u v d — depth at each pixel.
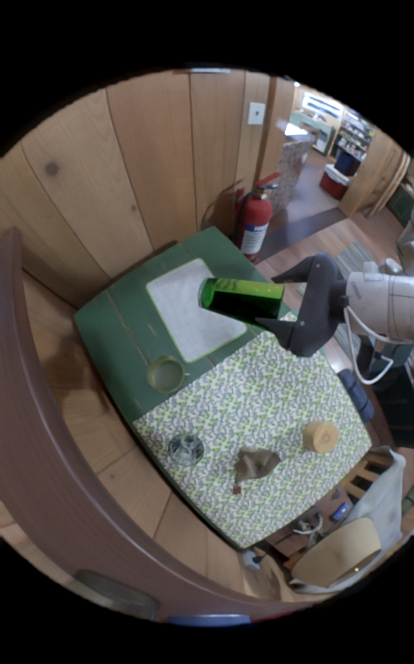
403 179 1.035
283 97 0.180
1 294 0.111
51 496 0.080
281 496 0.493
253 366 0.578
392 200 1.590
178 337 0.594
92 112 0.118
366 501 0.581
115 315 0.614
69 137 0.162
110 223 0.516
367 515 0.527
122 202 0.473
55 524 0.074
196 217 0.731
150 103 0.178
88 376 0.539
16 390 0.095
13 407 0.092
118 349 0.591
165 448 0.530
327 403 0.552
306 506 0.479
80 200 0.372
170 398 0.560
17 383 0.096
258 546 0.640
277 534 0.602
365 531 0.261
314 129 0.870
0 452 0.083
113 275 0.736
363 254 1.563
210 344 0.590
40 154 0.146
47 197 0.287
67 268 0.543
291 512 0.477
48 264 0.470
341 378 1.149
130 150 0.319
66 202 0.345
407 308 0.124
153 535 0.282
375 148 0.519
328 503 0.626
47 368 0.357
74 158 0.239
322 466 0.510
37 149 0.119
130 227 0.584
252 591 0.230
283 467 0.515
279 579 0.377
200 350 0.586
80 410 0.395
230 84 0.135
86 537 0.074
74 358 0.513
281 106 0.244
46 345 0.396
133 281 0.638
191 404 0.557
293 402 0.555
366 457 0.932
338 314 0.210
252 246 0.876
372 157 0.697
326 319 0.217
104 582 0.057
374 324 0.165
